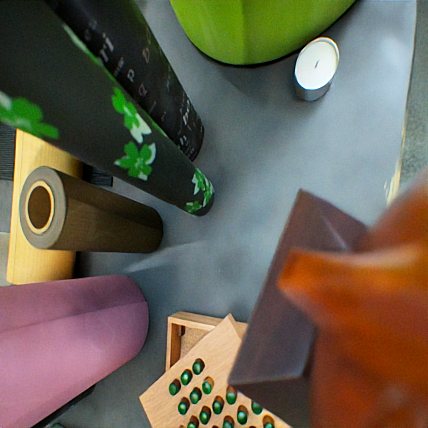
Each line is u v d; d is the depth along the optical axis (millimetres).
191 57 258
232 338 195
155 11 276
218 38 214
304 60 203
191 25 224
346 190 201
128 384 288
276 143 224
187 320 226
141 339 266
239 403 192
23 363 144
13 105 73
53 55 74
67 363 172
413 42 186
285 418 71
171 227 266
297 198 80
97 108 92
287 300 70
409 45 186
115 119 101
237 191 238
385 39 192
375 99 194
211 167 249
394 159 189
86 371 192
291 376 62
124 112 106
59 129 86
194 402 198
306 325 64
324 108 208
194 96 257
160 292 271
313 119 211
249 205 233
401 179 893
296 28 192
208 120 250
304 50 203
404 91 187
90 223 167
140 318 259
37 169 157
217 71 247
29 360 148
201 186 207
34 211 164
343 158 202
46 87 75
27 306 161
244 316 234
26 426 159
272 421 179
